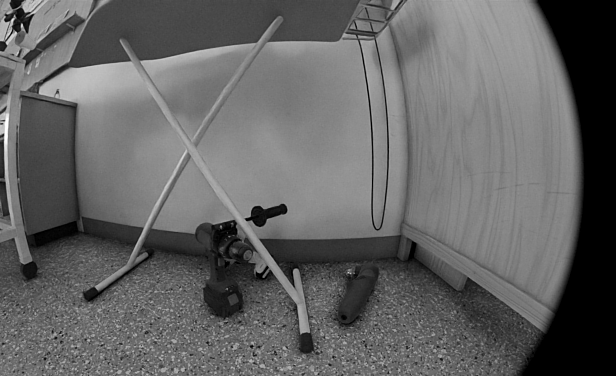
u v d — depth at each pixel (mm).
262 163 721
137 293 506
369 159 636
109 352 271
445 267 396
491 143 218
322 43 631
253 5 424
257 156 723
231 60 710
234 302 447
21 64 375
